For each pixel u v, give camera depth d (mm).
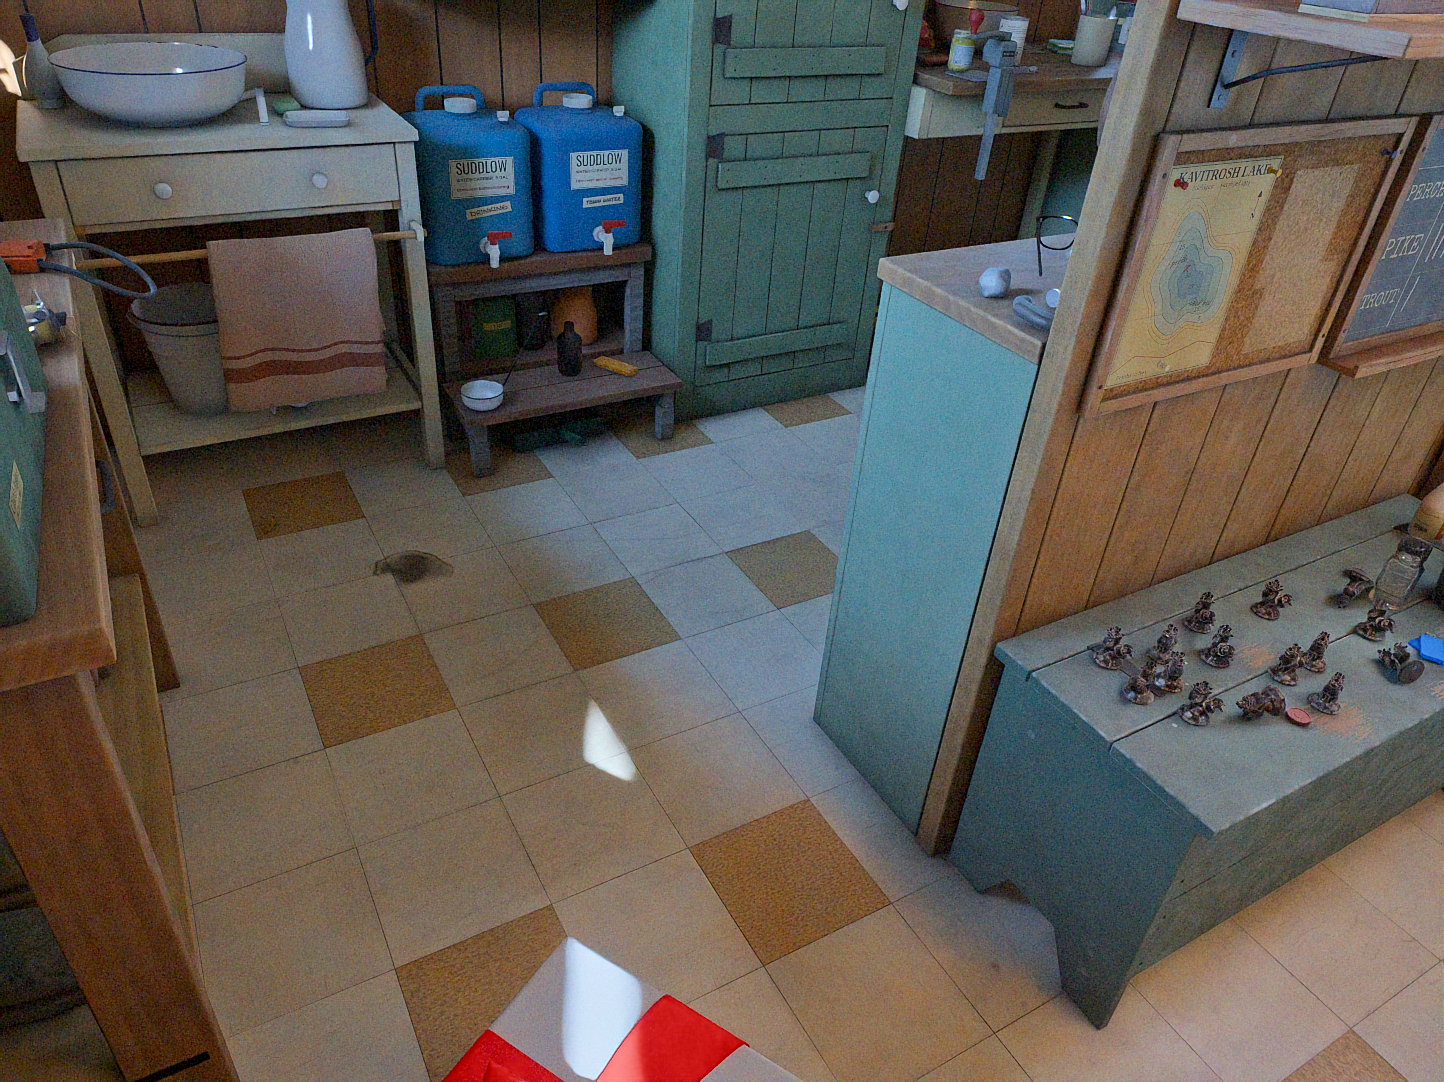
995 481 1276
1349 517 1686
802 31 2354
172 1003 962
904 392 1394
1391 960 1497
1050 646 1346
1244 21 877
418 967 1385
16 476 740
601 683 1883
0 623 690
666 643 1991
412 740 1732
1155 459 1315
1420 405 1630
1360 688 1316
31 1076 985
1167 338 1171
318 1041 1291
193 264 2359
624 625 2029
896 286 1352
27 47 1938
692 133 2349
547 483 2463
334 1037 1297
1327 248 1242
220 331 1994
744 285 2644
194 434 2172
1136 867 1242
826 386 2976
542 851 1559
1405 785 1530
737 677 1922
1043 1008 1396
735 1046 976
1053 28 3248
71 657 705
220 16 2140
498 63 2465
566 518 2340
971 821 1519
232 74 1922
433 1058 1283
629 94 2553
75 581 743
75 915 855
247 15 2162
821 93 2463
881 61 2487
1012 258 1406
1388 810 1559
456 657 1916
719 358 2711
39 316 1025
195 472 2398
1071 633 1372
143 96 1829
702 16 2217
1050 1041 1357
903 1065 1316
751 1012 1363
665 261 2588
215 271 1932
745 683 1909
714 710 1843
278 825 1566
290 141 1942
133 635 1525
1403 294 1394
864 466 1517
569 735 1767
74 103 2038
